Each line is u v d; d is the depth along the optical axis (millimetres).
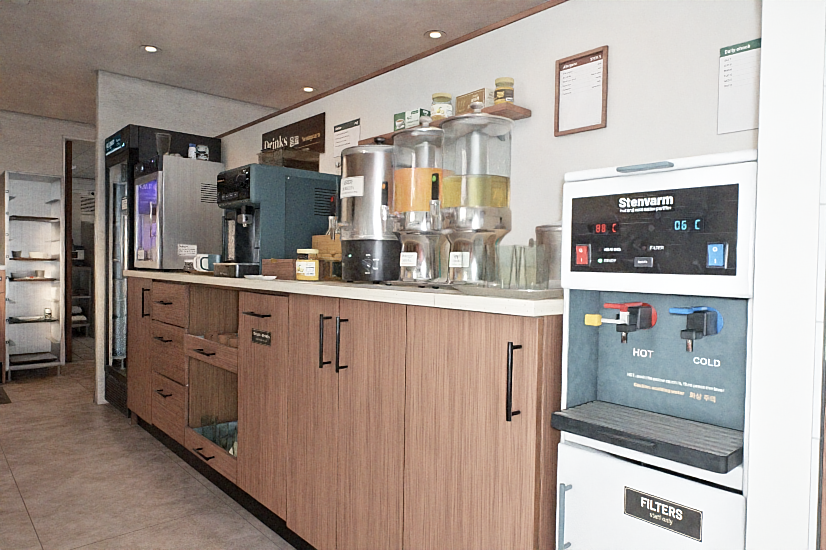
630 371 1082
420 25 2823
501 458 1120
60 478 2403
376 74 2381
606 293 1119
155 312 2788
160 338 2634
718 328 958
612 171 975
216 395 2570
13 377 4399
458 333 1209
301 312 1711
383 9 2651
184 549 1831
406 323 1342
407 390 1337
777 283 735
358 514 1490
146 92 3765
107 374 3564
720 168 842
